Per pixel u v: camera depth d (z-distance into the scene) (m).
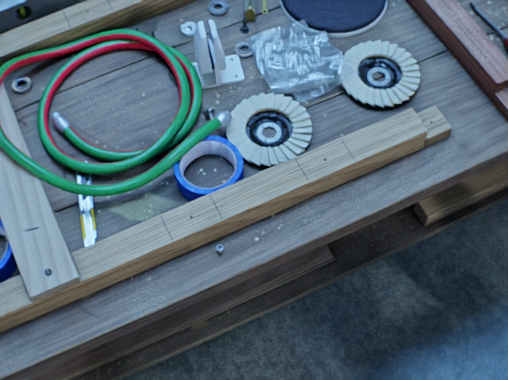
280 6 1.340
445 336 1.830
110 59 1.290
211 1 1.347
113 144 1.208
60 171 1.187
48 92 1.241
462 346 1.816
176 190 1.166
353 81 1.236
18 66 1.227
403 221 1.710
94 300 1.084
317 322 1.856
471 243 1.946
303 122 1.202
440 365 1.796
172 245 1.082
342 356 1.814
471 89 1.246
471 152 1.188
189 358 1.819
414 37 1.300
